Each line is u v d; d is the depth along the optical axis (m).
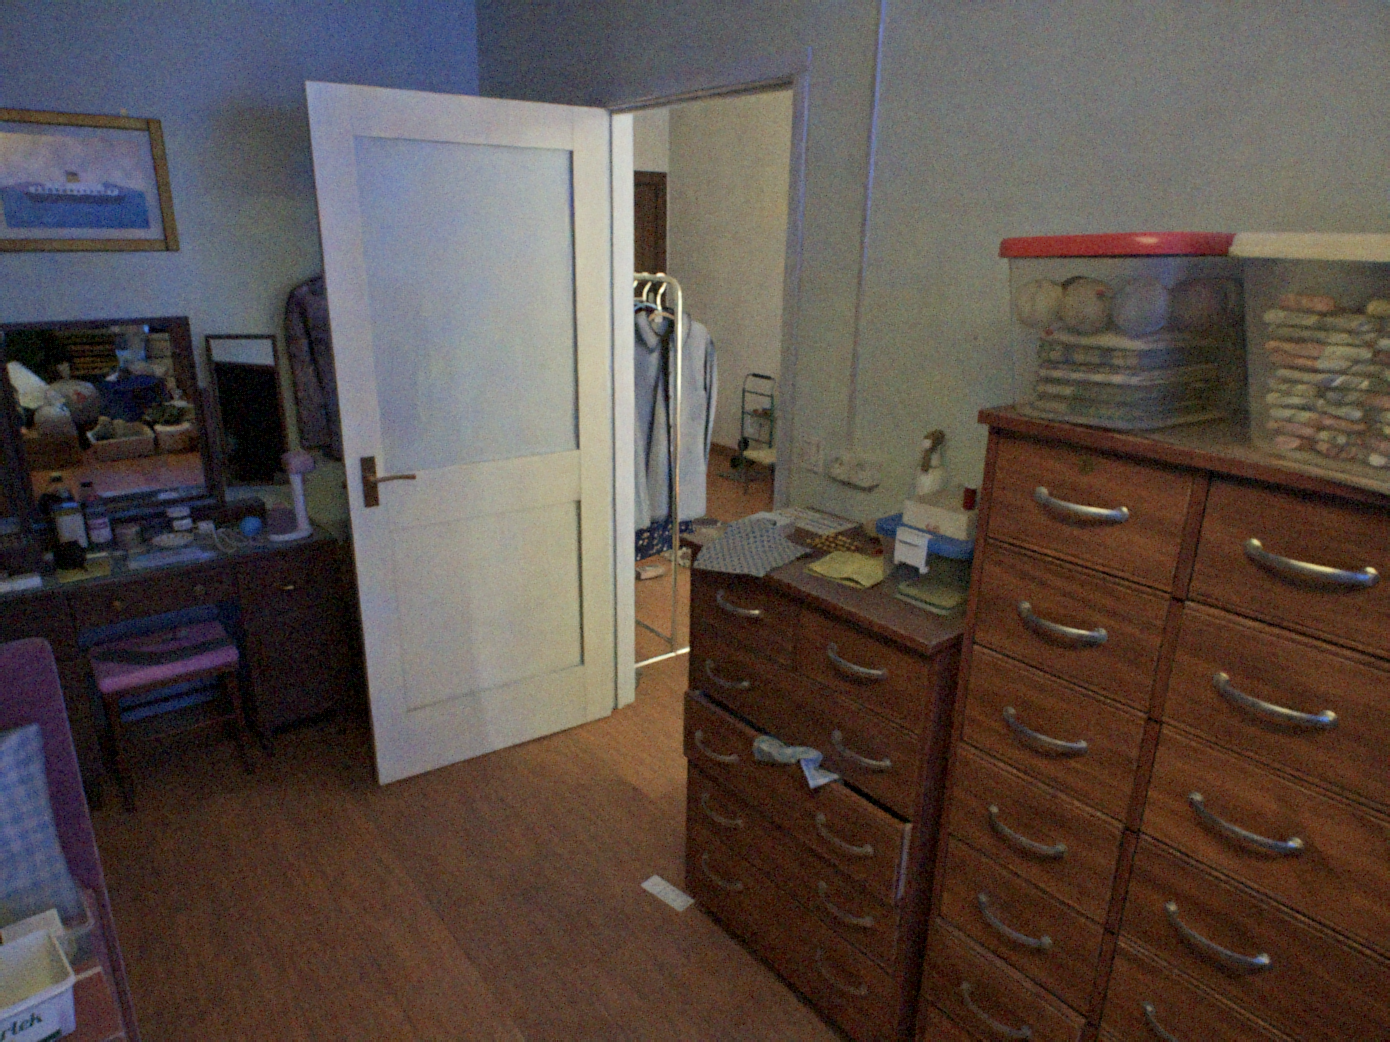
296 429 3.297
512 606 3.086
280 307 3.158
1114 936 1.474
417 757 3.024
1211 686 1.272
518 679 3.178
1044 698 1.496
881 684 1.734
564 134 2.730
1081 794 1.474
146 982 2.200
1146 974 1.440
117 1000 1.485
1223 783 1.289
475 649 3.051
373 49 3.127
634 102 2.665
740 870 2.225
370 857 2.651
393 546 2.796
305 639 3.046
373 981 2.216
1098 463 1.350
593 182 2.822
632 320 3.098
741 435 6.905
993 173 1.804
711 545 2.049
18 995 1.315
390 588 2.812
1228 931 1.322
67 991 1.244
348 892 2.510
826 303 2.215
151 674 2.761
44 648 1.600
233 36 2.870
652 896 2.516
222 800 2.899
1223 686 1.236
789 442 2.392
